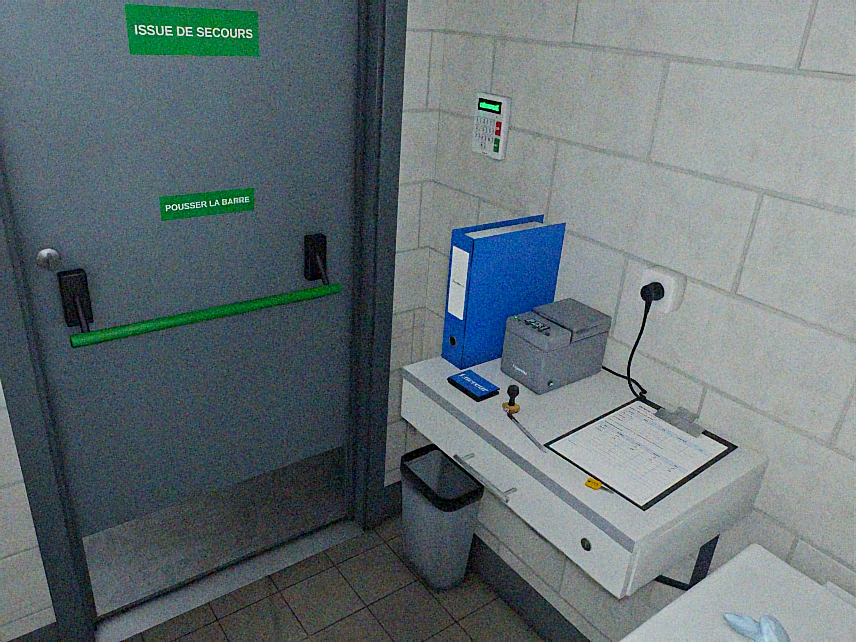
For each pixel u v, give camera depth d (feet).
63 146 4.772
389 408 7.402
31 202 4.785
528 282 5.173
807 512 4.186
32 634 5.807
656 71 4.410
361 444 7.424
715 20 4.027
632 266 4.877
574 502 3.847
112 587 6.410
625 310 5.009
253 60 5.338
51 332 5.201
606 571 3.763
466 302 4.862
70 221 4.984
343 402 7.287
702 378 4.598
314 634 6.525
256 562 7.289
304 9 5.426
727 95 4.061
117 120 4.916
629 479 3.994
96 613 6.418
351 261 6.644
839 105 3.586
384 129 5.949
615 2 4.547
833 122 3.625
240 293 6.047
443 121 6.265
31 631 5.803
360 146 6.123
